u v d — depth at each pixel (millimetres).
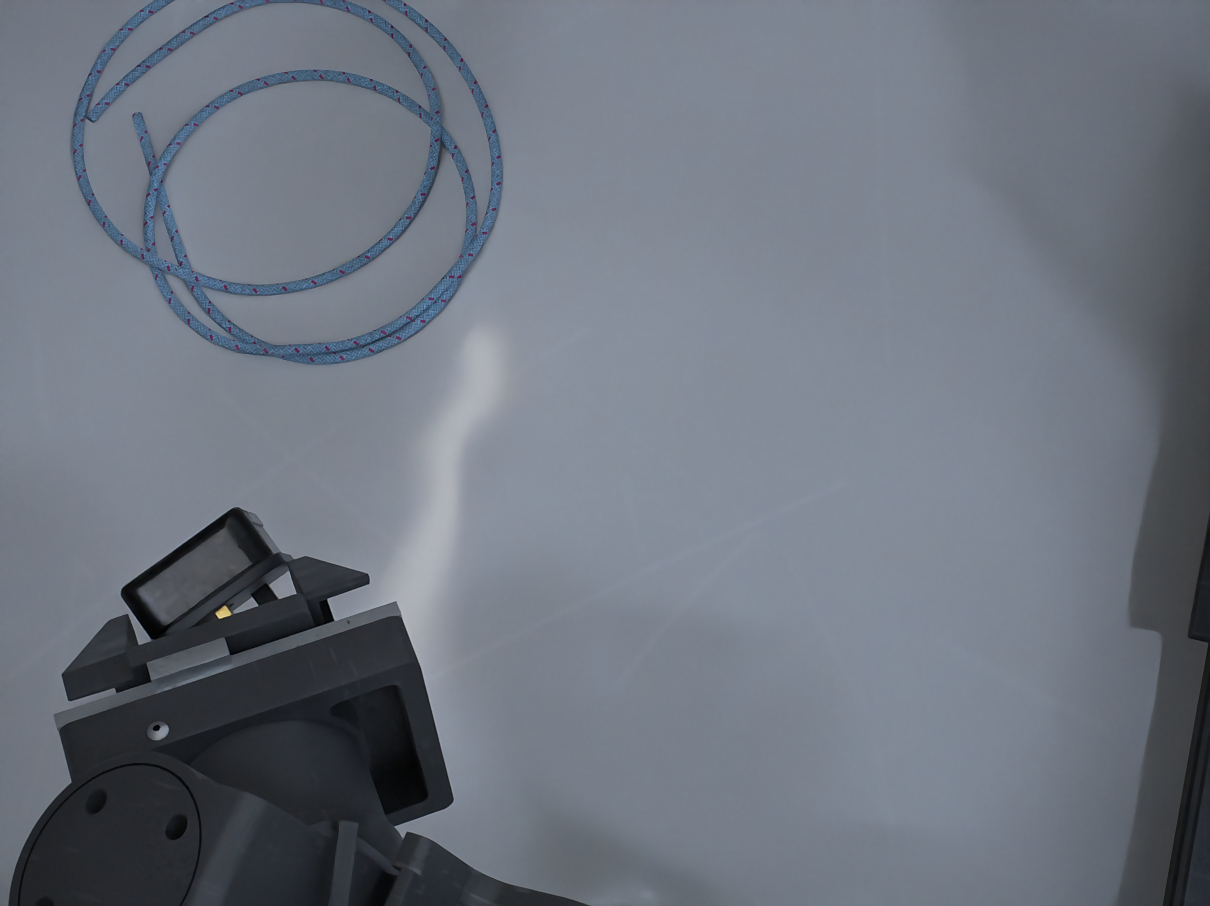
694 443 1088
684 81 1145
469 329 1106
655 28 1154
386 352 1103
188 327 1107
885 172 1130
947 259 1116
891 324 1106
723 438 1089
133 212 1125
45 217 1125
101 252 1119
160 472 1085
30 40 1154
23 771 1043
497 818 1035
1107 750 1043
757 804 1036
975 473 1083
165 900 607
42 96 1145
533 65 1149
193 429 1092
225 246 1120
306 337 1105
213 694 724
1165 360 1100
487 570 1070
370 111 1141
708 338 1104
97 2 1160
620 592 1066
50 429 1092
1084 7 1157
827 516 1077
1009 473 1083
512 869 1028
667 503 1079
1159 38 1151
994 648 1058
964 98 1142
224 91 1145
